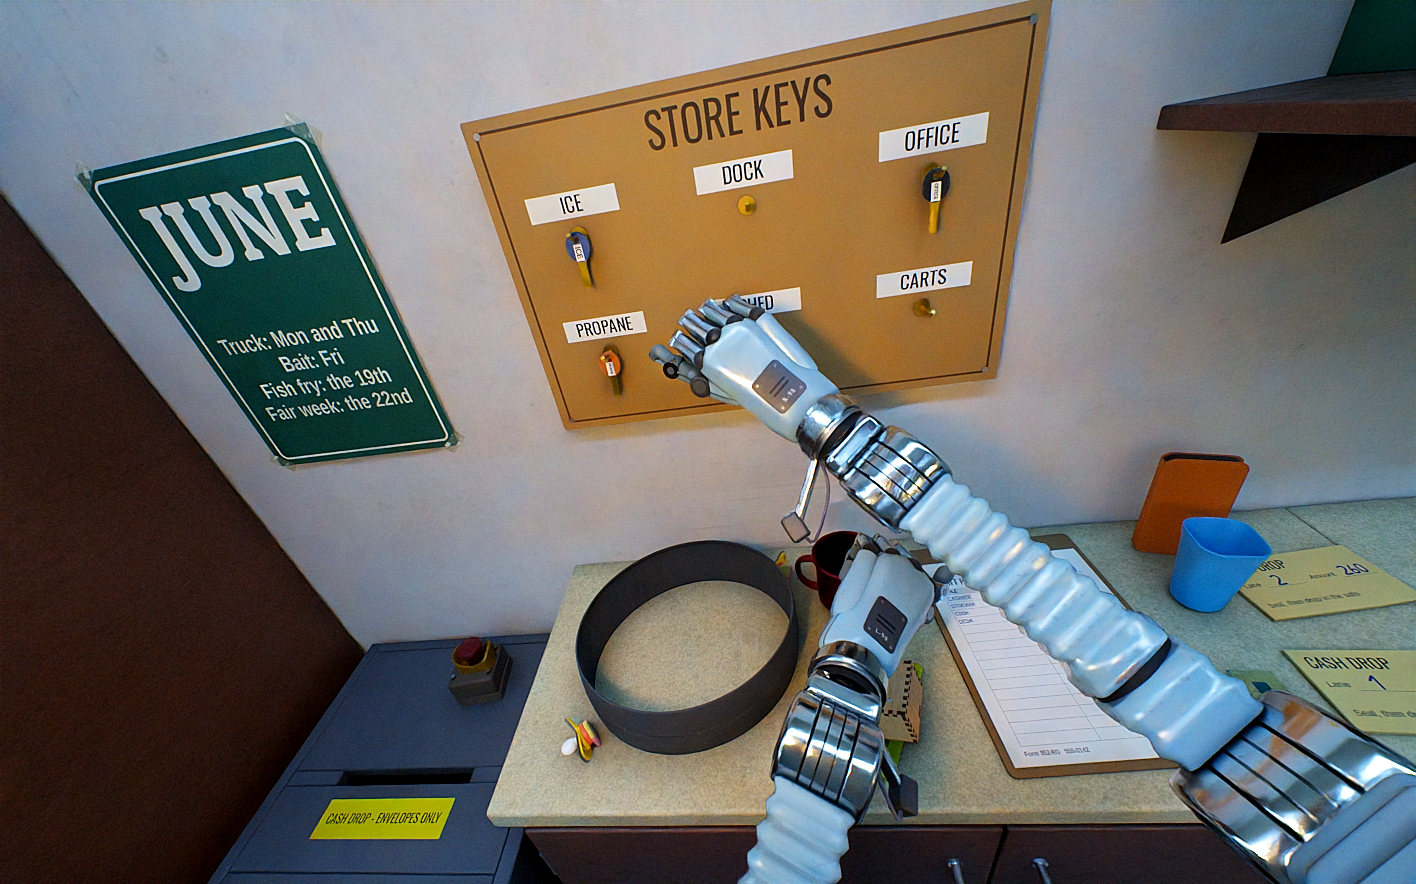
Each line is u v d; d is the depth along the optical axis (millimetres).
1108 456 703
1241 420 663
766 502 782
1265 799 268
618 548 852
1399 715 488
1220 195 532
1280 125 385
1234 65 477
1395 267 558
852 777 345
